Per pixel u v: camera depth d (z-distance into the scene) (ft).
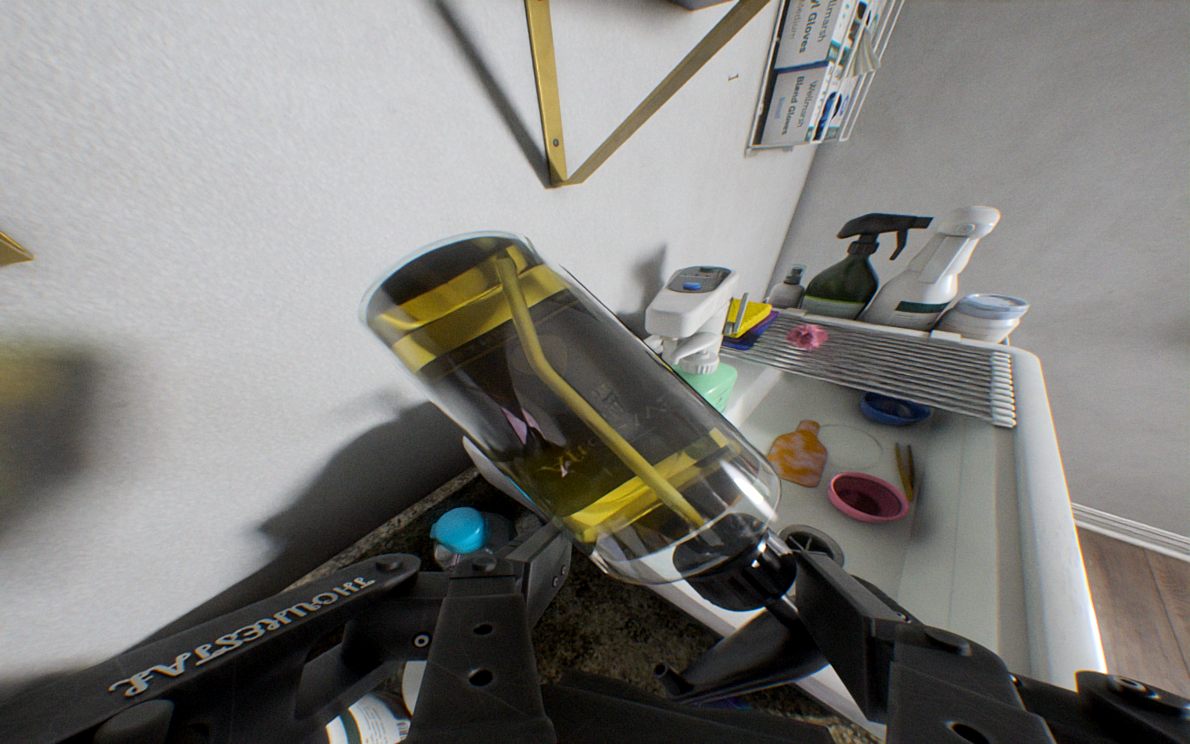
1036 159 2.541
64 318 0.627
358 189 0.851
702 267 1.168
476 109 0.960
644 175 1.606
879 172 3.051
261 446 0.963
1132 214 2.461
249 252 0.763
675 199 1.886
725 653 0.347
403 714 0.906
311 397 0.998
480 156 1.027
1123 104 2.218
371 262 0.948
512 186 1.147
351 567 0.233
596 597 1.200
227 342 0.807
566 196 1.331
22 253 0.518
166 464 0.830
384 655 0.216
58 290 0.609
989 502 0.852
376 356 1.081
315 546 1.246
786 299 1.923
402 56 0.795
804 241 3.720
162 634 1.005
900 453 1.193
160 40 0.568
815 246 3.692
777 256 3.936
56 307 0.615
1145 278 2.609
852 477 1.067
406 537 1.195
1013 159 2.599
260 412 0.922
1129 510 3.627
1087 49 2.168
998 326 1.437
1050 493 0.836
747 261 3.253
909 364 1.341
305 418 1.013
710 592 0.309
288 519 1.122
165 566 0.929
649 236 1.870
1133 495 3.524
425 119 0.884
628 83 1.294
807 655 0.305
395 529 1.151
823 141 2.478
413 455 1.381
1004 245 2.910
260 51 0.647
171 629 1.017
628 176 1.531
